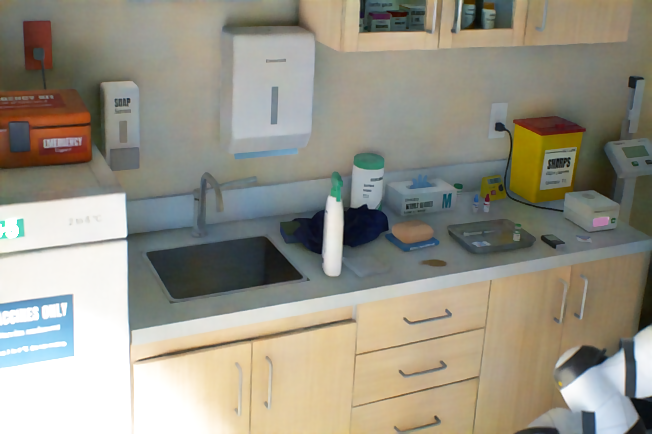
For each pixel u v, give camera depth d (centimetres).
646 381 164.7
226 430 244.9
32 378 202.4
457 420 286.3
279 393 249.6
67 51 250.8
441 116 318.5
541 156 318.8
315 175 301.3
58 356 203.7
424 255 274.5
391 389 268.9
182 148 275.9
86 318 204.1
